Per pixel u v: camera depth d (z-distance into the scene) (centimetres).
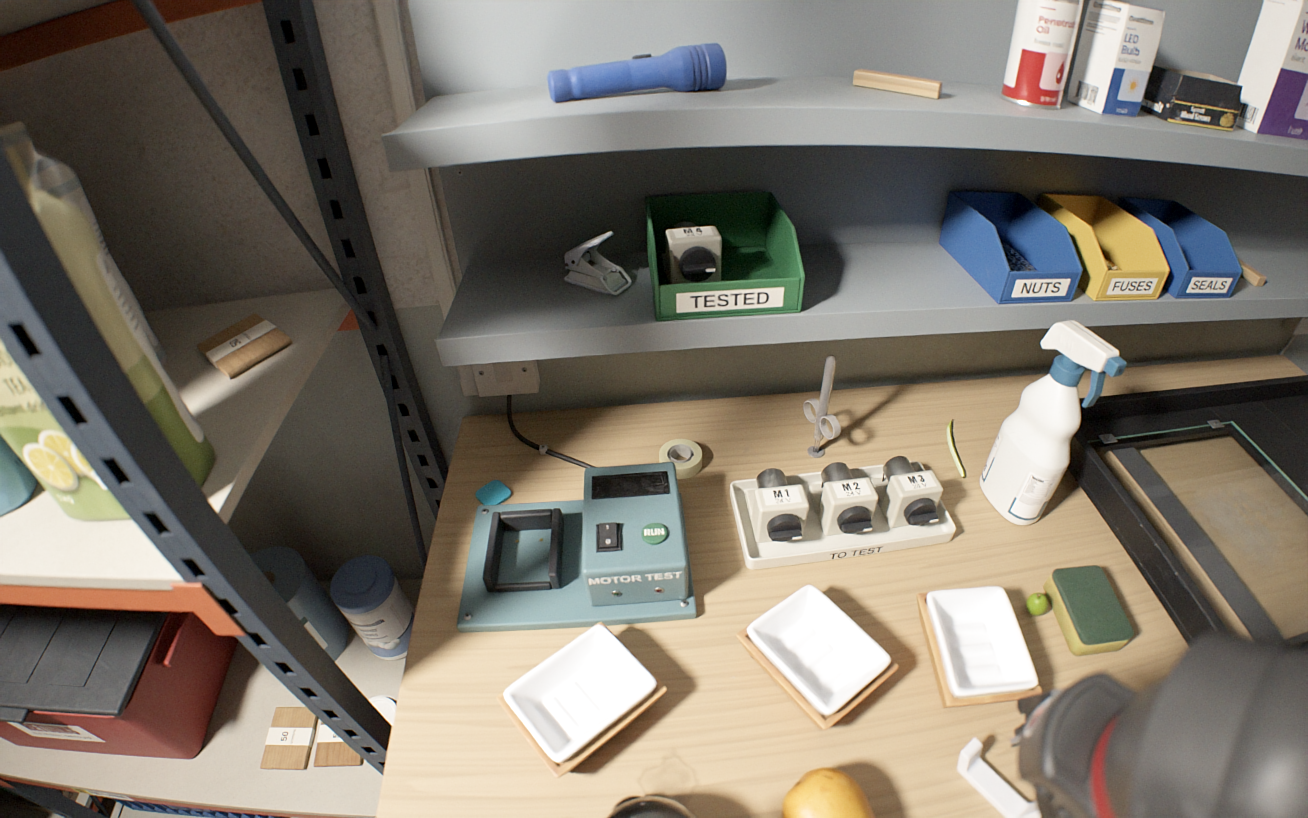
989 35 60.9
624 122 48.5
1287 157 53.4
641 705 50.7
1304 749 12.5
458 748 50.4
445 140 47.7
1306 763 12.2
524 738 51.4
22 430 34.9
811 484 75.6
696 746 50.9
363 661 96.8
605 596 60.0
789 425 85.1
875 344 88.8
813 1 58.1
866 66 62.8
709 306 61.3
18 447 35.9
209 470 46.3
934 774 47.5
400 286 75.8
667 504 63.9
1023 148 52.2
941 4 58.7
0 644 69.3
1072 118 52.9
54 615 74.4
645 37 59.3
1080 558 64.8
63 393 27.0
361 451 92.5
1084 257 66.1
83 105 55.0
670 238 62.9
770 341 63.6
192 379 57.7
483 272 71.8
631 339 61.9
